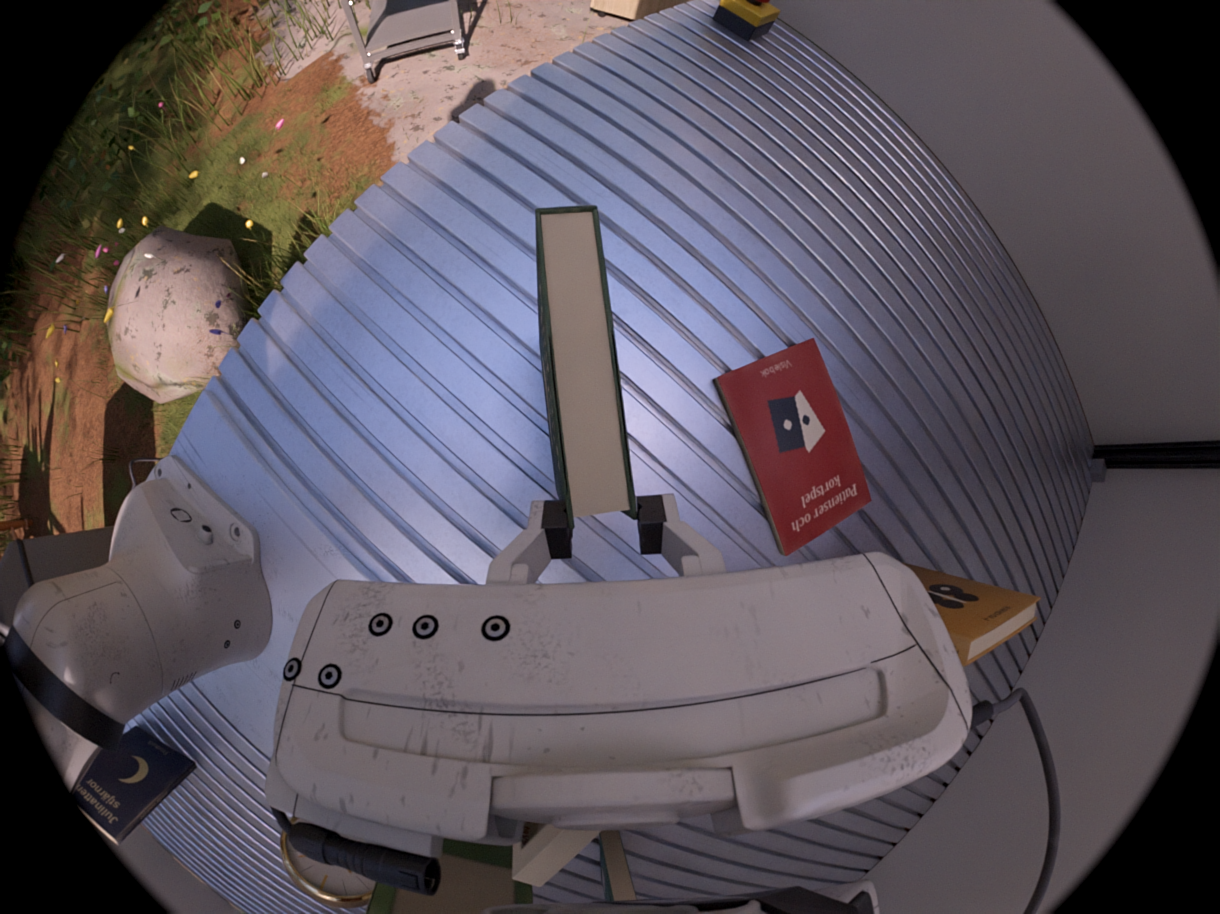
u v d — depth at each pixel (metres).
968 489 0.431
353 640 0.100
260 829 0.278
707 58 0.386
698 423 0.371
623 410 0.157
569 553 0.157
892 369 0.409
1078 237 0.323
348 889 0.207
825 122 0.410
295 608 0.298
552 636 0.104
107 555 0.729
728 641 0.100
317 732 0.076
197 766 0.267
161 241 0.719
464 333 0.341
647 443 0.363
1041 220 0.369
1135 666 0.243
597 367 0.159
